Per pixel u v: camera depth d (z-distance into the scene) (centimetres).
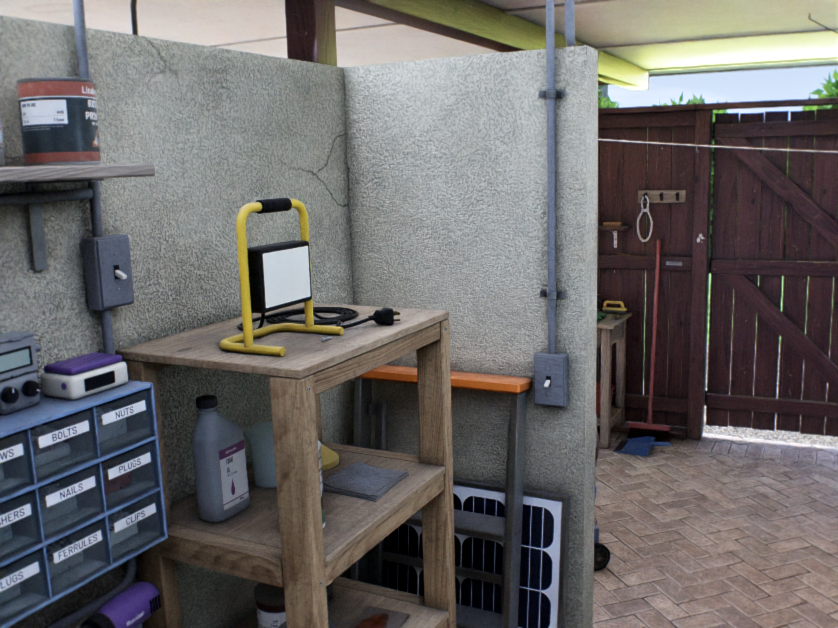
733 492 451.1
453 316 206.4
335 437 214.1
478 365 205.2
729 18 329.1
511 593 194.6
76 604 142.0
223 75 168.6
